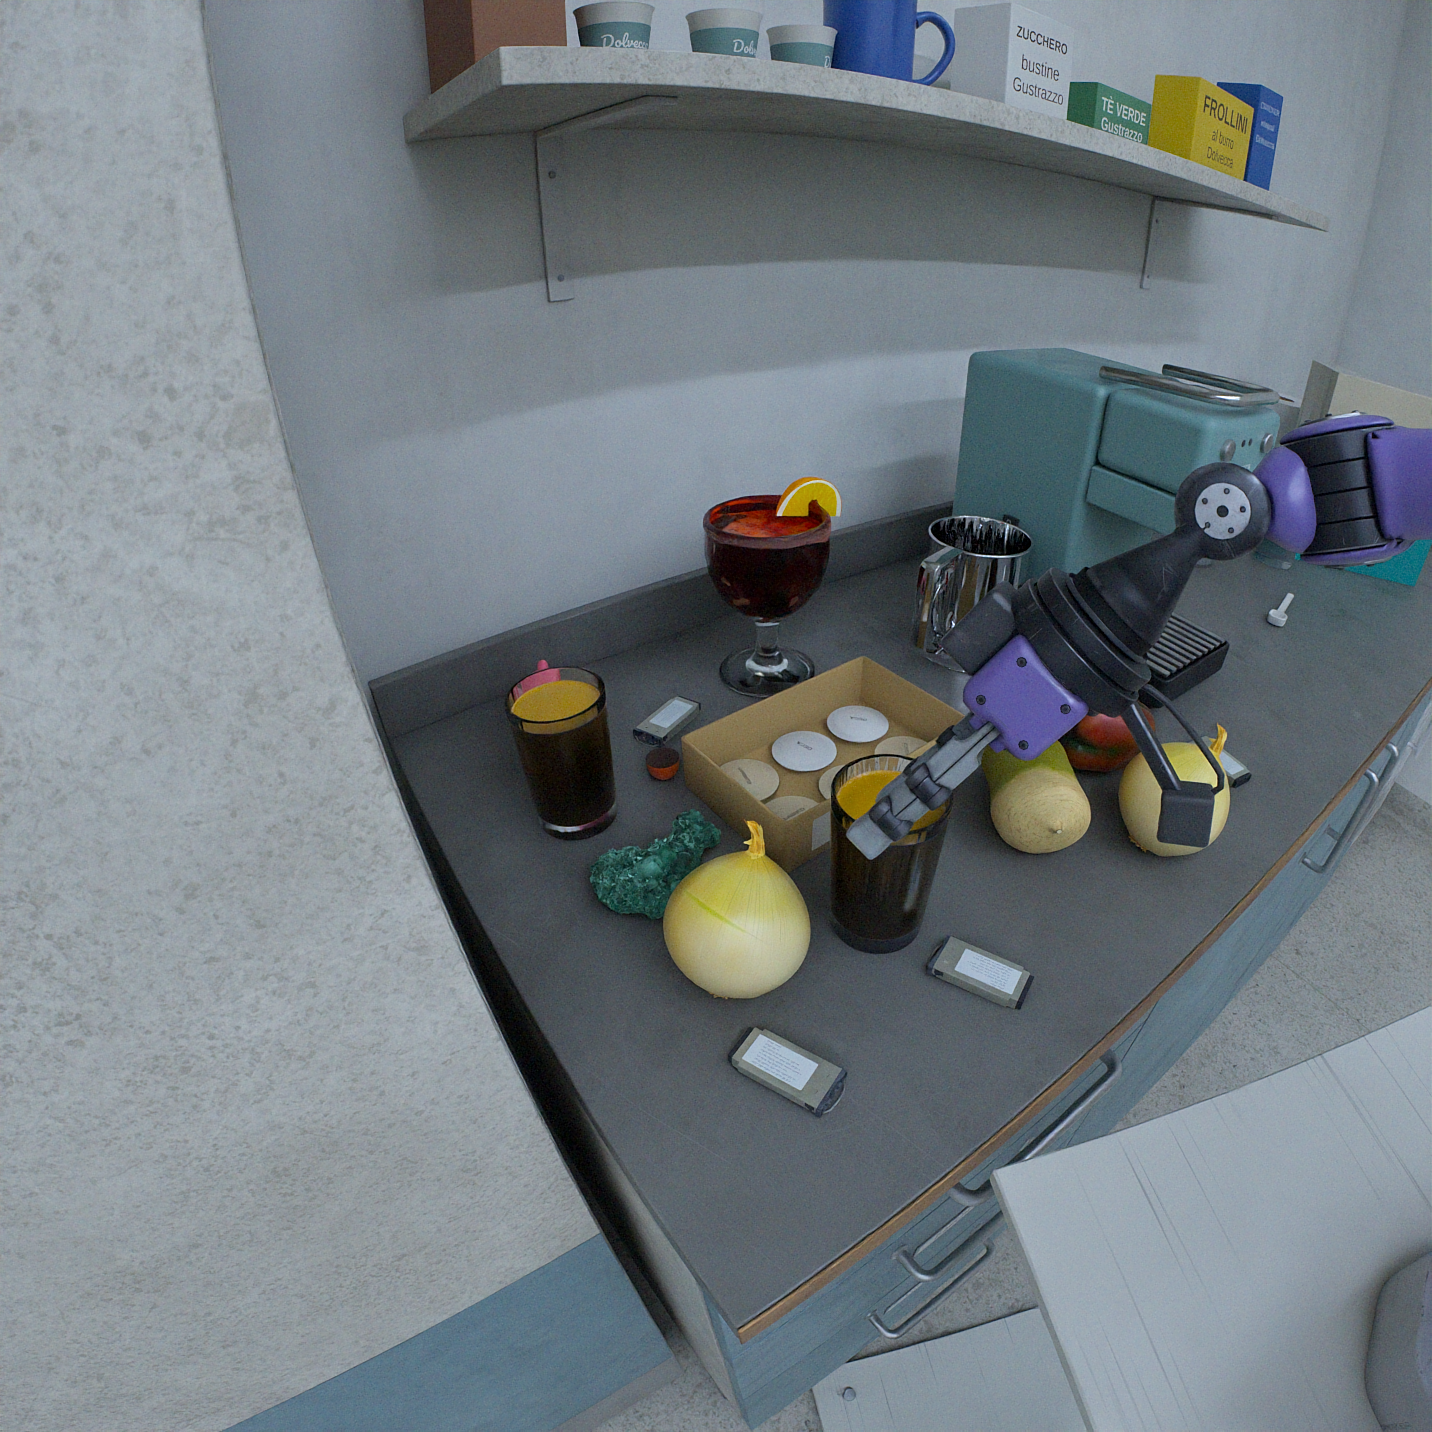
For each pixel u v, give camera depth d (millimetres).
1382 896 1729
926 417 942
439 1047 321
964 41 565
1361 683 803
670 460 769
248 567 180
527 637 732
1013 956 516
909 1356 1021
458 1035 324
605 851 590
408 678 676
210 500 165
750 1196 393
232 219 132
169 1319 296
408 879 267
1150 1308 321
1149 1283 331
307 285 480
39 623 149
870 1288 645
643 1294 1105
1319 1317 305
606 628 783
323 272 481
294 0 347
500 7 338
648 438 740
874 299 796
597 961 512
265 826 221
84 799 178
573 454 703
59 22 84
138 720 179
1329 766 679
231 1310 322
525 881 565
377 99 425
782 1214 385
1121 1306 324
